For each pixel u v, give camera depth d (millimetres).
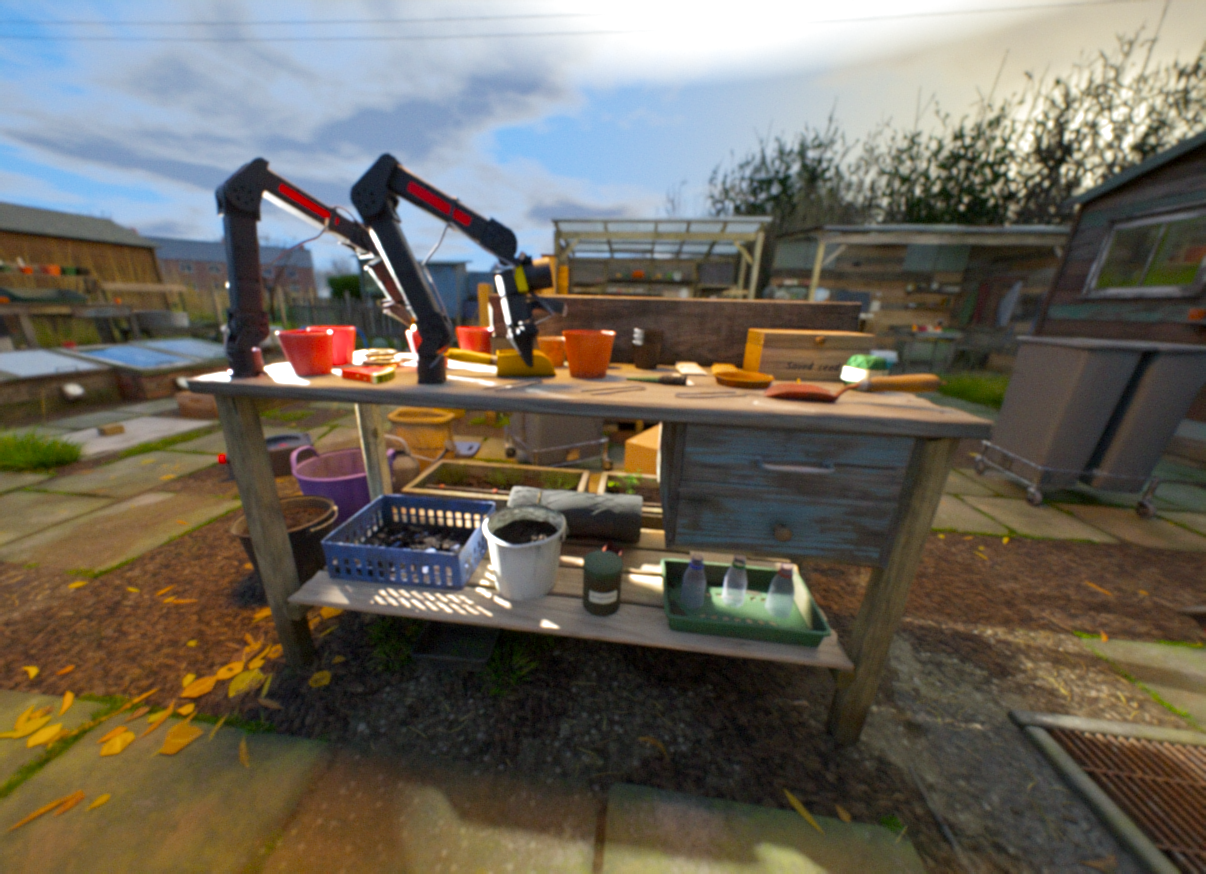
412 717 1015
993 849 786
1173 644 1309
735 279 9918
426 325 842
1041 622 1388
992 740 998
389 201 789
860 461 761
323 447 2813
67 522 1823
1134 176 3404
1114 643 1304
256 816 812
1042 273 6638
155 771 884
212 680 1095
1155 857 766
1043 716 1030
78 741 938
